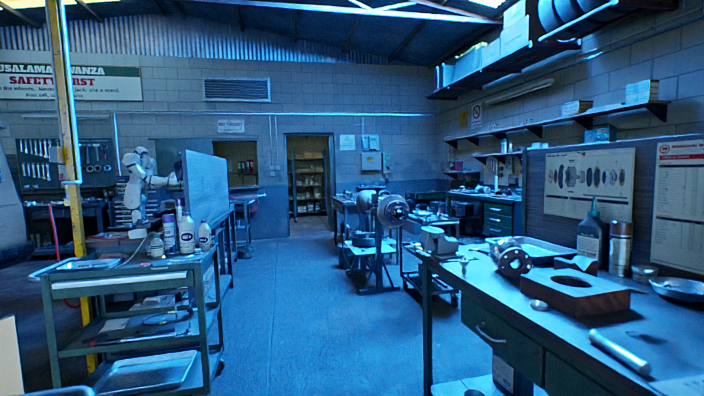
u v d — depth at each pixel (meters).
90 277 1.578
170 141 5.888
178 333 1.743
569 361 0.815
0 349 1.617
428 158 7.000
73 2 5.061
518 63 4.143
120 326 1.868
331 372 2.109
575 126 3.677
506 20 3.853
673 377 0.629
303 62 6.289
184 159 2.101
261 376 2.088
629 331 0.809
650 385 0.613
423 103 6.874
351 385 1.976
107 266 1.632
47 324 1.552
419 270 3.448
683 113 2.687
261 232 6.384
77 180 1.954
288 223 6.609
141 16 5.751
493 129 4.740
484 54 4.293
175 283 1.658
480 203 5.439
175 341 1.685
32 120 5.441
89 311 2.020
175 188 5.970
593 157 1.361
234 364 2.228
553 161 1.563
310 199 9.728
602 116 3.364
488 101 4.929
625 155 1.234
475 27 5.058
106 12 5.484
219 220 3.144
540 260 1.370
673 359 0.691
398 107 6.765
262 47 6.208
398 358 2.243
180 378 1.849
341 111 6.522
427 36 5.586
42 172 5.486
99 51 5.656
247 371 2.145
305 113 6.375
